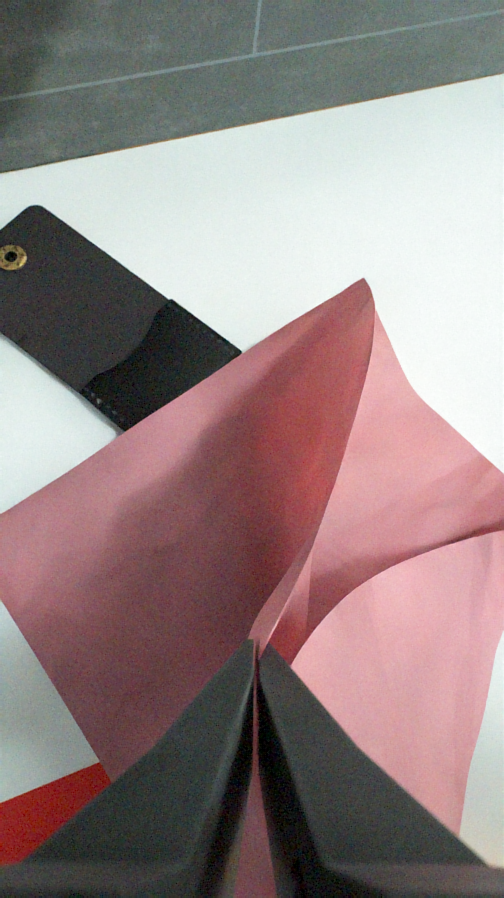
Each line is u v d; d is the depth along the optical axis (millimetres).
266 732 98
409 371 287
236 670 106
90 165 305
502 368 293
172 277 290
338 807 72
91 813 70
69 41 252
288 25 279
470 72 345
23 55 250
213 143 317
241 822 98
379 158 325
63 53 255
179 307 280
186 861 63
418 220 315
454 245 313
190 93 294
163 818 70
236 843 94
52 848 65
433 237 313
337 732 87
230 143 318
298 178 316
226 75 292
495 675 248
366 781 76
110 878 50
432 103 341
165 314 278
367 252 306
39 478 254
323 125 329
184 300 287
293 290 295
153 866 60
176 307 280
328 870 61
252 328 286
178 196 305
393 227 312
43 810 217
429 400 284
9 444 257
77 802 219
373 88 331
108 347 271
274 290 294
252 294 292
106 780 222
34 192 297
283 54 292
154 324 275
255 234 303
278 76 303
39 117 279
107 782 222
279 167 317
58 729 226
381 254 306
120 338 273
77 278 280
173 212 302
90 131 295
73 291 278
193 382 268
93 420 264
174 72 281
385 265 305
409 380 286
